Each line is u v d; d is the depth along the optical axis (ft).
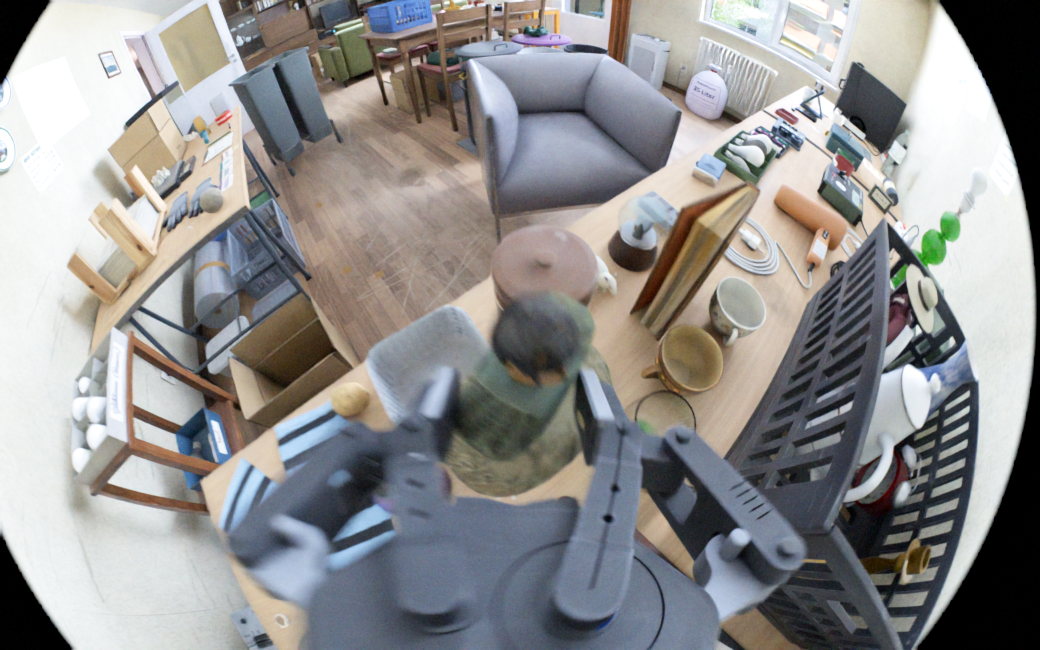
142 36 3.511
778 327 1.331
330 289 4.795
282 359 3.555
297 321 3.411
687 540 0.219
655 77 7.909
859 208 1.590
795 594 0.415
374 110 8.429
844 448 0.405
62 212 1.372
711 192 1.898
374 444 0.304
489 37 5.561
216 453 1.998
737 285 1.305
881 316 0.517
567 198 3.811
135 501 1.147
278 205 5.647
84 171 1.844
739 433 1.097
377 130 7.579
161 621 0.716
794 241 1.639
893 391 0.475
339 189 6.234
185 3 5.608
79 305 1.620
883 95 2.101
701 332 1.170
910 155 1.870
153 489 1.759
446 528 0.180
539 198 3.761
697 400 1.202
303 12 11.445
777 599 0.534
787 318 1.351
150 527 1.402
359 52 9.411
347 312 4.539
